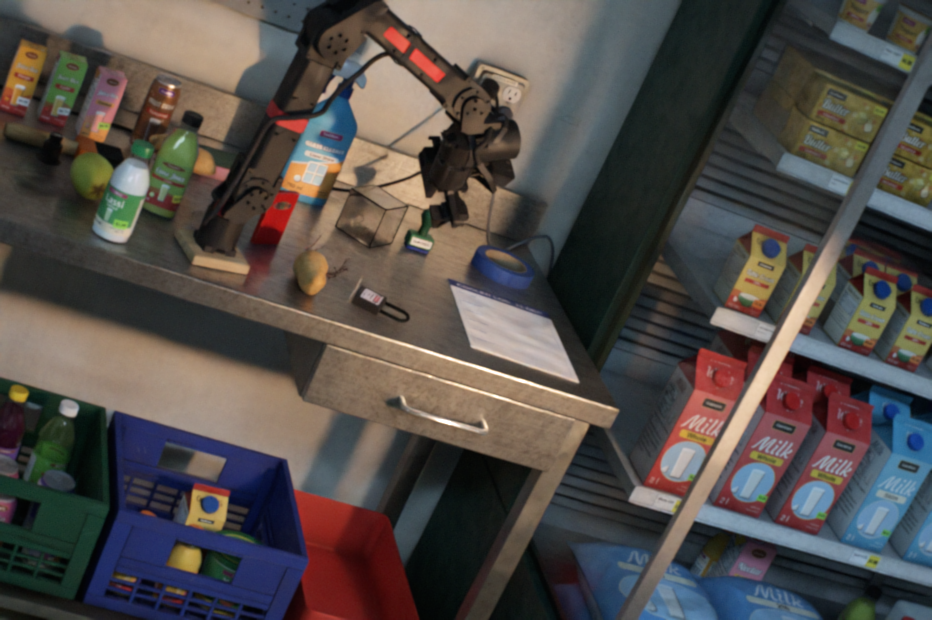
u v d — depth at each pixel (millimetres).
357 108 3164
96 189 2594
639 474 2898
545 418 2759
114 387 3320
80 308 3234
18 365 3261
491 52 3164
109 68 3016
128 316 3260
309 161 2976
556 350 2876
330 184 3017
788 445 2895
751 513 2944
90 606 2842
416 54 2551
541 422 2761
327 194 3026
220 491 3055
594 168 3307
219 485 3148
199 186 2870
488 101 2629
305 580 3200
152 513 2863
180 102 3070
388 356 2643
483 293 2974
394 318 2682
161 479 3118
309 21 2509
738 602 3036
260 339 3334
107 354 3287
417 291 2857
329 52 2481
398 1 3088
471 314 2860
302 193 3001
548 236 3269
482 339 2780
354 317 2645
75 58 2811
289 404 3408
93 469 2932
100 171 2586
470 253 3142
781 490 2972
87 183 2581
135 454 3087
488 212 3134
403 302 2787
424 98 3180
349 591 3231
